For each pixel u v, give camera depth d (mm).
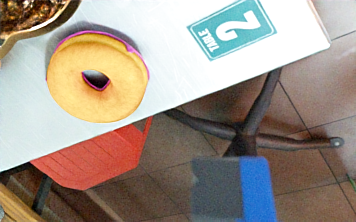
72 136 486
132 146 895
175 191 1633
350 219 1418
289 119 1217
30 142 521
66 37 389
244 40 330
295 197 1435
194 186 78
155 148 1499
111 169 970
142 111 422
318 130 1208
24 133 513
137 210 1811
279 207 1498
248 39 328
